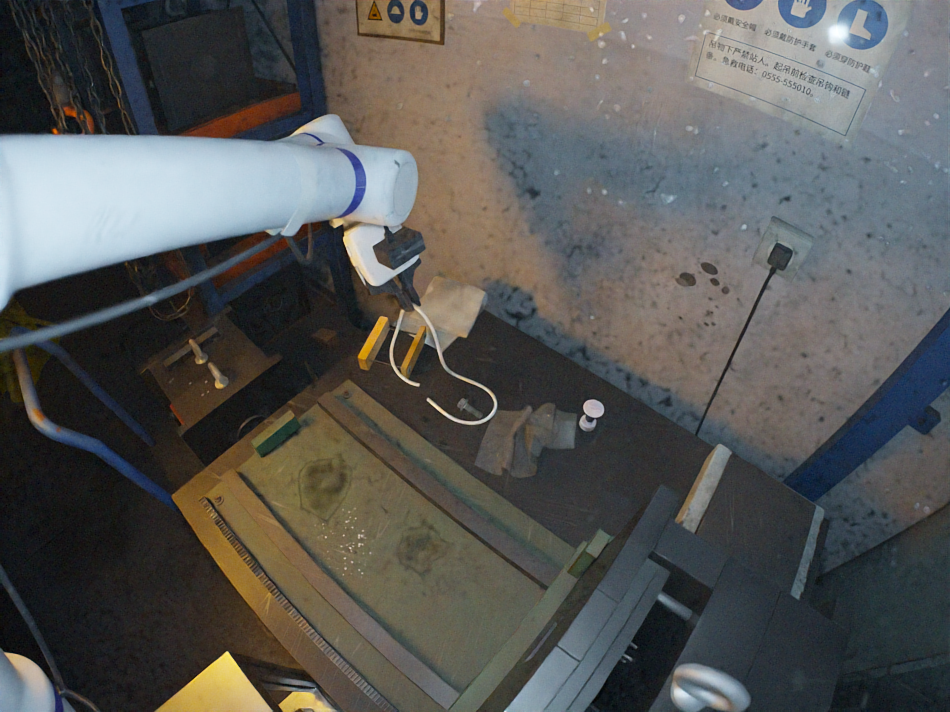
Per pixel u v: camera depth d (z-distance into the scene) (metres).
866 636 0.682
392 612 0.626
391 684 0.552
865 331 0.659
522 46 0.795
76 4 1.049
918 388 0.571
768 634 0.307
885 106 0.453
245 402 1.019
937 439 0.633
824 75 0.487
